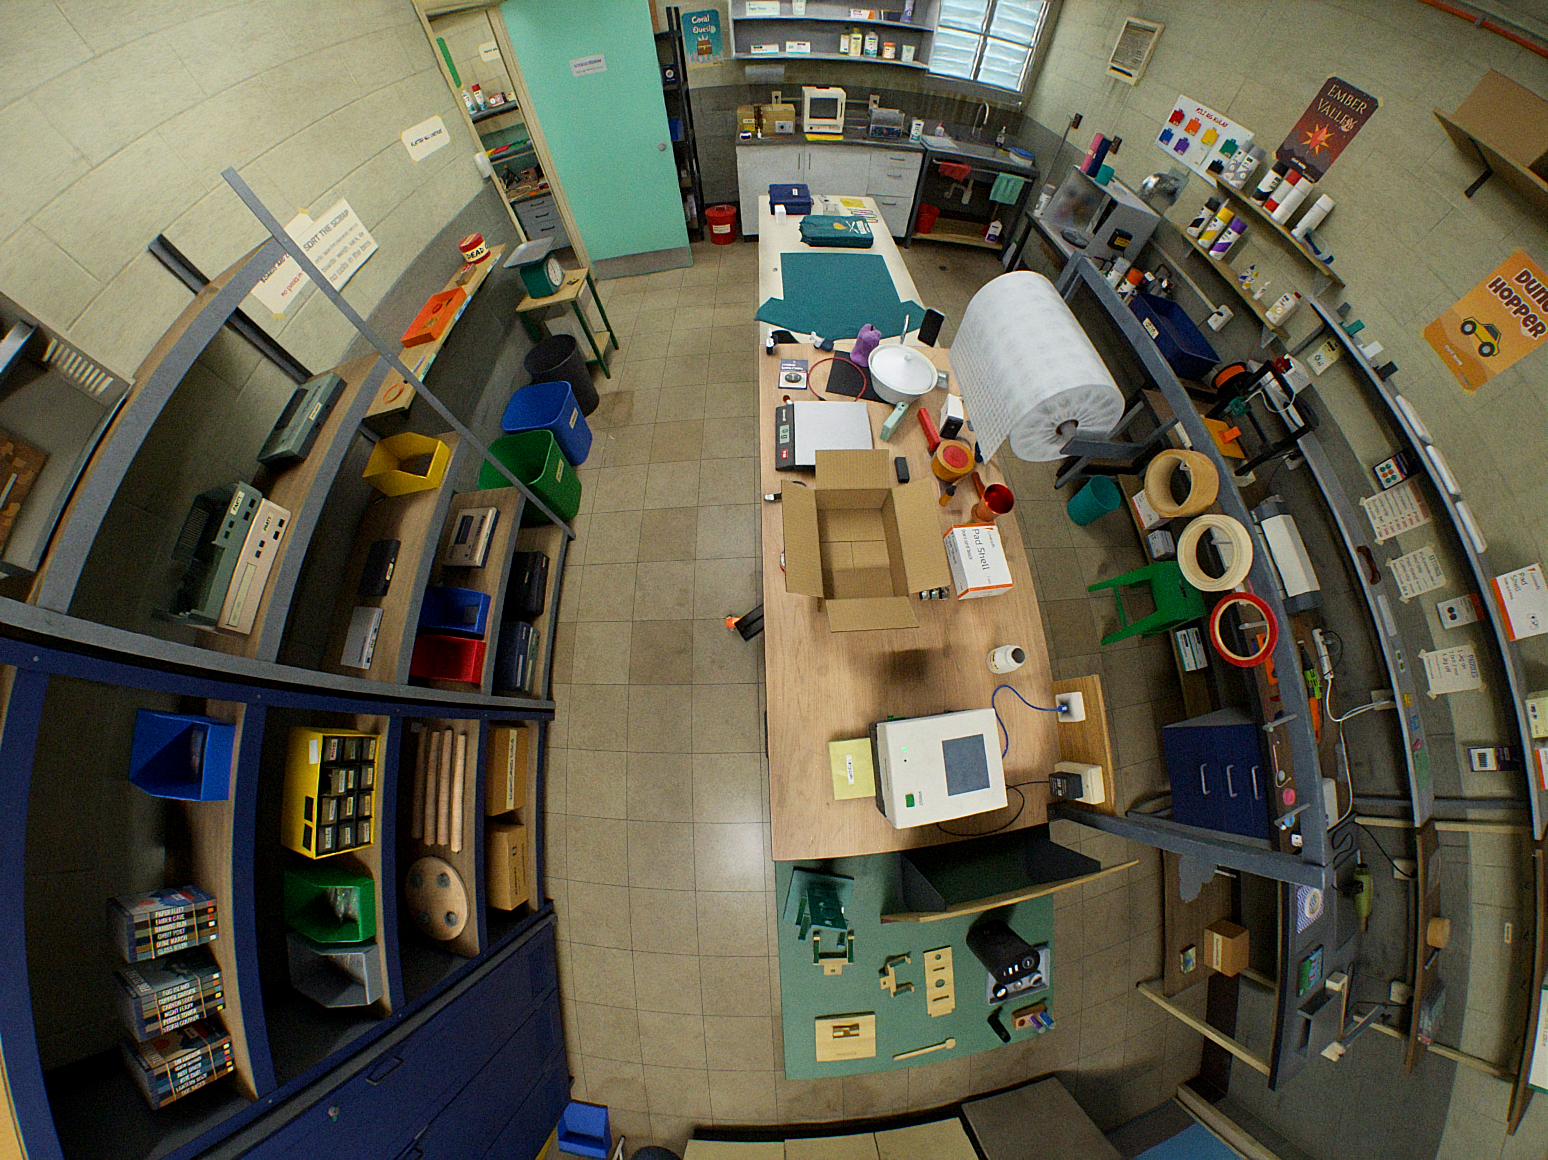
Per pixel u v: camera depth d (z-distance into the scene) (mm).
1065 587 1820
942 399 1106
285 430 584
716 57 1763
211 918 253
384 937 573
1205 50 641
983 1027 600
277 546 524
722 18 1507
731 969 1250
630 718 1616
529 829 1330
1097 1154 529
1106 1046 997
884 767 658
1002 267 2889
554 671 1680
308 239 605
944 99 2011
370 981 493
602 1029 1117
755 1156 792
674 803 1496
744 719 1621
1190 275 1285
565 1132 871
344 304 583
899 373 1001
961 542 871
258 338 550
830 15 1499
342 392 677
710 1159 770
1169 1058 903
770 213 1703
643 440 2125
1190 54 714
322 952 450
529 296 1766
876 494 898
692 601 1800
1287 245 771
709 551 1886
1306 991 460
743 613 1781
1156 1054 929
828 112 2130
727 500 1983
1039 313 511
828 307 1371
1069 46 1314
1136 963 1144
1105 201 1500
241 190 266
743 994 1209
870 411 1082
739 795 1512
